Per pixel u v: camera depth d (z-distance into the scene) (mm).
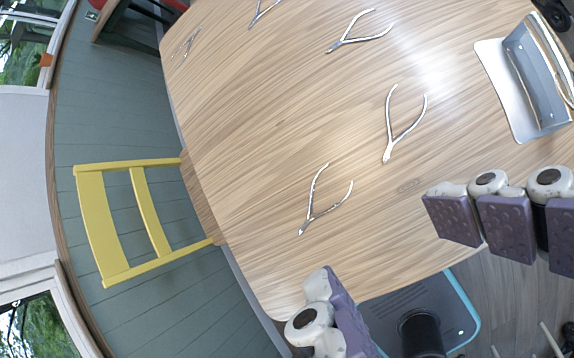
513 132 184
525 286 697
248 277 339
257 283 334
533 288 673
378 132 250
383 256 262
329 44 257
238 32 304
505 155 194
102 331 440
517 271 722
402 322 723
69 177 540
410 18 213
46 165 443
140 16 1156
